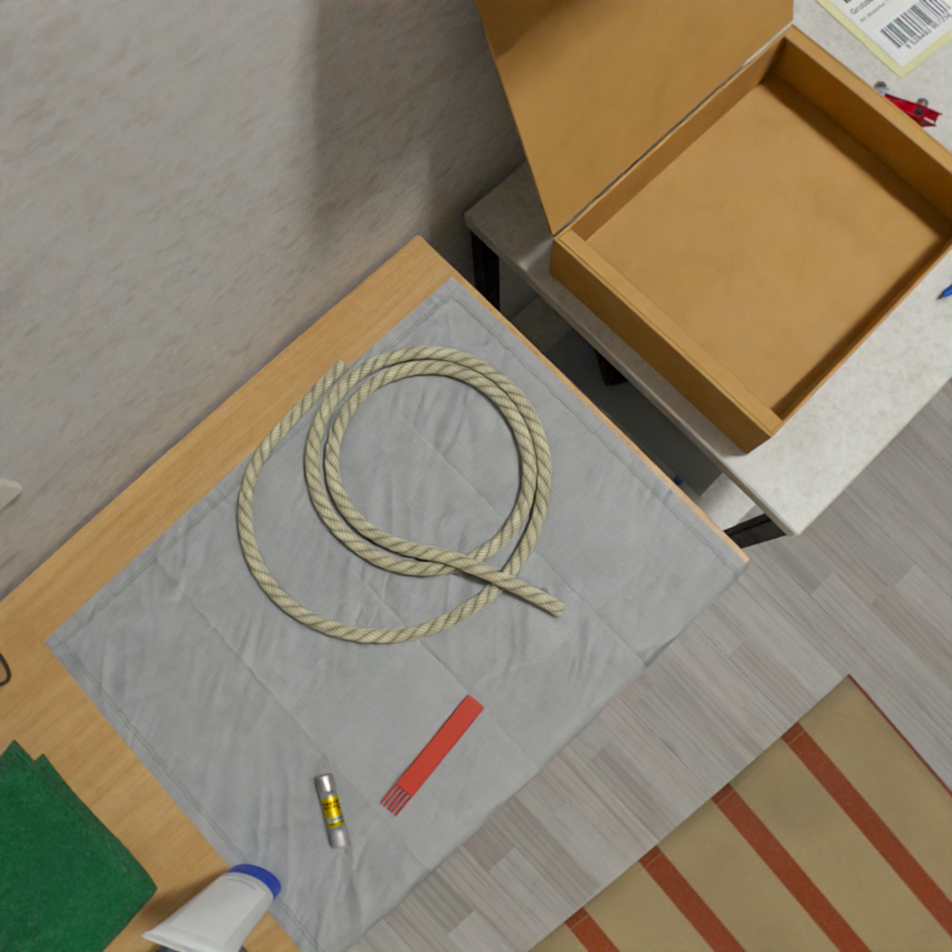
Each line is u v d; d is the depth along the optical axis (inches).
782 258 26.22
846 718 55.38
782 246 26.30
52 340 17.32
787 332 25.73
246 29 14.57
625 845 54.42
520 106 20.03
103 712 23.45
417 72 19.53
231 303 21.57
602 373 39.58
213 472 24.77
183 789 22.96
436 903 54.09
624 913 53.43
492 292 32.59
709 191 26.76
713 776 55.10
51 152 13.51
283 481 24.60
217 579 24.10
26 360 17.17
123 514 24.61
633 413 40.04
